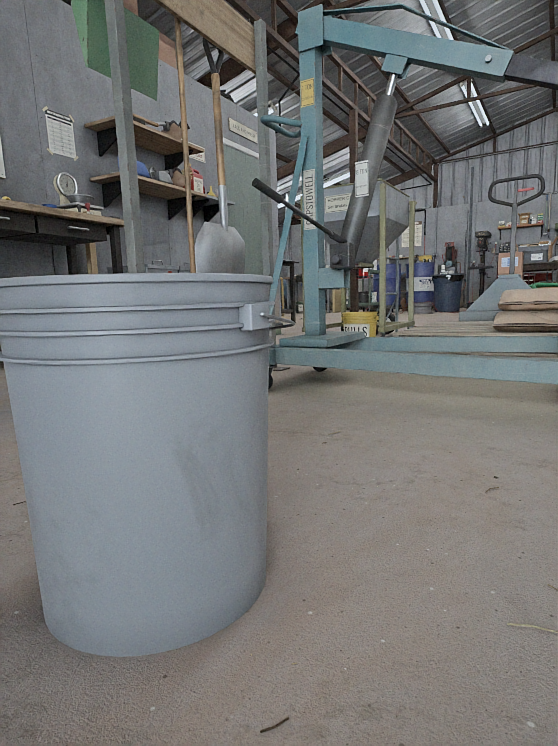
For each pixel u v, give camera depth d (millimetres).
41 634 522
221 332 465
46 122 3431
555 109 10594
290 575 611
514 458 1016
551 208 10843
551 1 6772
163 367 439
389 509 790
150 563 468
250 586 547
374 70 7426
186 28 5596
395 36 1663
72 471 453
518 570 610
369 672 453
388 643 489
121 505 454
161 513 462
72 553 472
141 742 392
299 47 1819
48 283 416
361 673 452
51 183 3478
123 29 1520
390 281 10150
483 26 7062
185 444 460
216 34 1975
